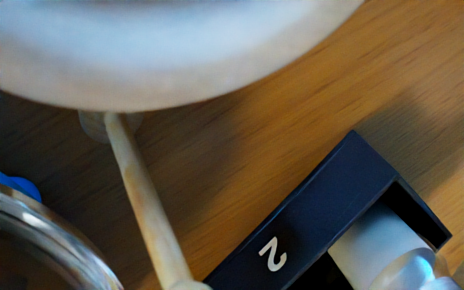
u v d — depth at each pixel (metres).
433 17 0.224
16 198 0.127
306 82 0.216
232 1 0.102
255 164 0.227
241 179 0.228
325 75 0.217
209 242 0.240
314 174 0.239
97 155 0.197
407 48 0.227
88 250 0.142
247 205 0.237
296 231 0.229
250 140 0.220
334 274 0.282
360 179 0.220
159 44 0.094
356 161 0.226
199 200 0.226
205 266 0.247
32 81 0.086
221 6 0.101
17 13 0.081
